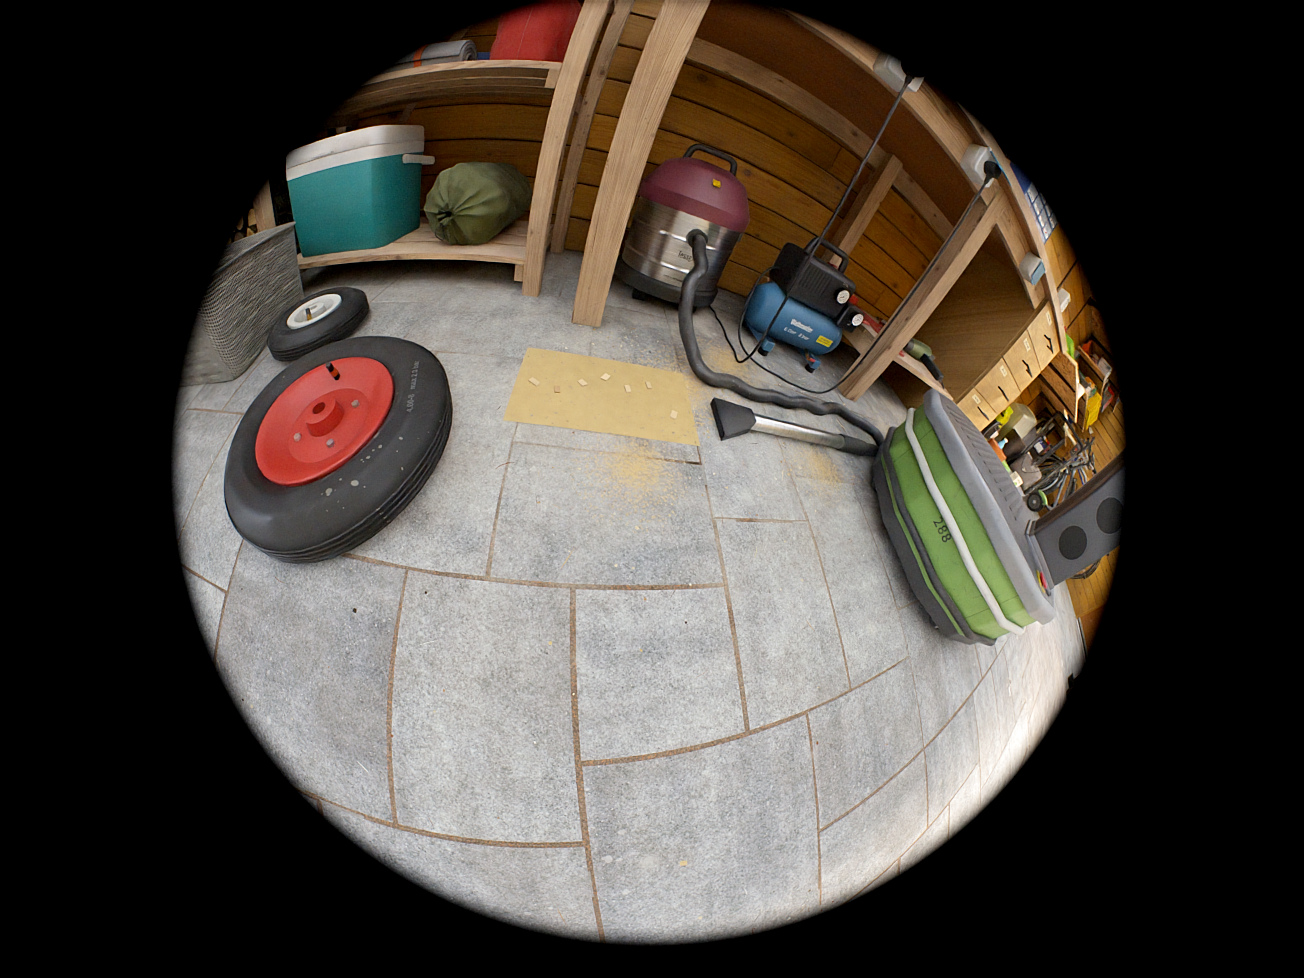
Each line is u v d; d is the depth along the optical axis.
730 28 0.231
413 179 0.467
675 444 0.507
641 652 0.305
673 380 0.611
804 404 0.703
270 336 0.287
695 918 0.097
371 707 0.171
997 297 0.628
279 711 0.106
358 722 0.154
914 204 0.660
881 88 0.226
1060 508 0.268
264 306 0.281
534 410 0.458
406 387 0.312
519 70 0.240
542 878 0.115
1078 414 1.343
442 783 0.155
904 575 0.501
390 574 0.259
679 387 0.603
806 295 0.696
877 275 1.007
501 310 0.602
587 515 0.386
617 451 0.462
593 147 0.641
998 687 0.373
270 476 0.186
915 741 0.278
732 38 0.273
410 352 0.346
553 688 0.256
